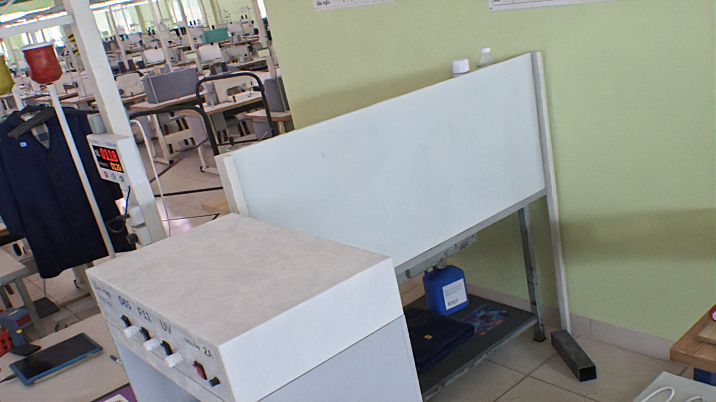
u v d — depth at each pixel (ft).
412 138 7.603
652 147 8.162
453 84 7.896
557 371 9.424
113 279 4.686
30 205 11.934
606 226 9.093
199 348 3.761
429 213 7.968
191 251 4.951
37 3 97.009
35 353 7.007
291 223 6.709
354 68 11.610
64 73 34.200
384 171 7.406
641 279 9.006
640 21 7.663
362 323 4.175
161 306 4.133
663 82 7.745
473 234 9.383
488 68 8.246
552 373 9.400
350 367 4.166
